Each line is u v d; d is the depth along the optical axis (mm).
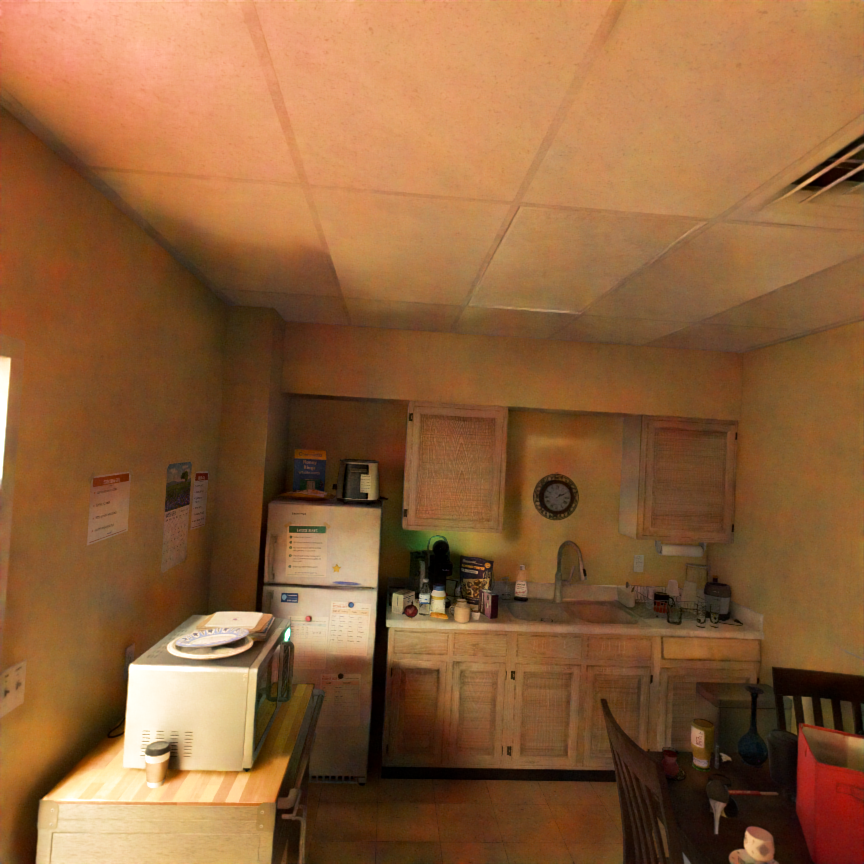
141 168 1606
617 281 2391
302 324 3514
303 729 2085
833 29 968
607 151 1388
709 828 1762
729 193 1567
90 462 1803
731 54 1039
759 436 3502
